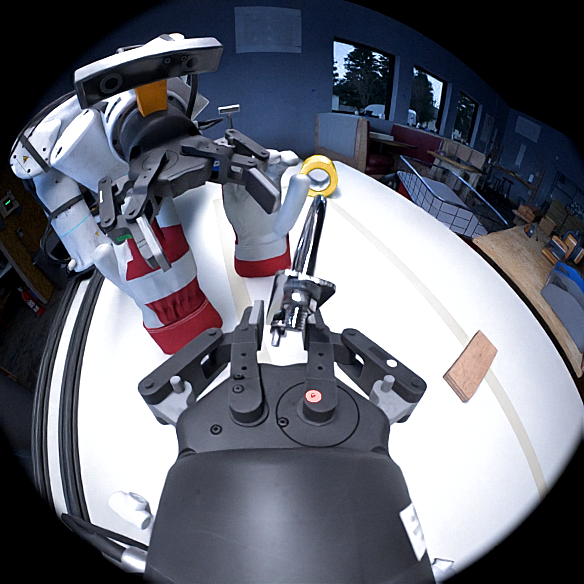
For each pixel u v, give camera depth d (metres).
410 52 1.624
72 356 0.244
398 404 0.077
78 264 0.392
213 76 1.615
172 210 0.185
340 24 1.248
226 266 0.434
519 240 0.614
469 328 0.317
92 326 0.326
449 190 1.492
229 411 0.067
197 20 0.830
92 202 2.075
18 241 0.901
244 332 0.115
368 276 0.409
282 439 0.059
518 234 0.659
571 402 0.139
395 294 0.377
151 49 0.056
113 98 0.103
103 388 0.244
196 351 0.097
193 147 0.128
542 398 0.184
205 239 0.507
